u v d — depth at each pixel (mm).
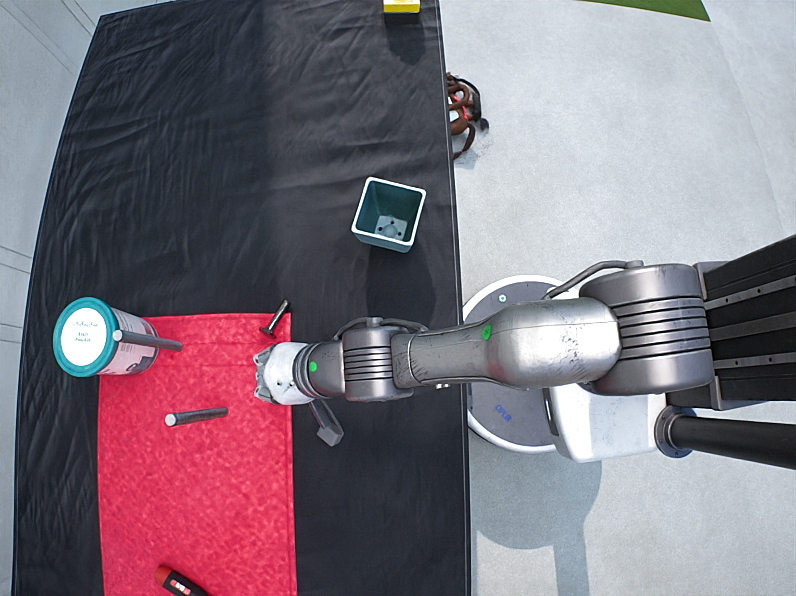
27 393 617
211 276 660
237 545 569
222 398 616
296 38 762
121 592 547
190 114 727
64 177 704
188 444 601
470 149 1564
